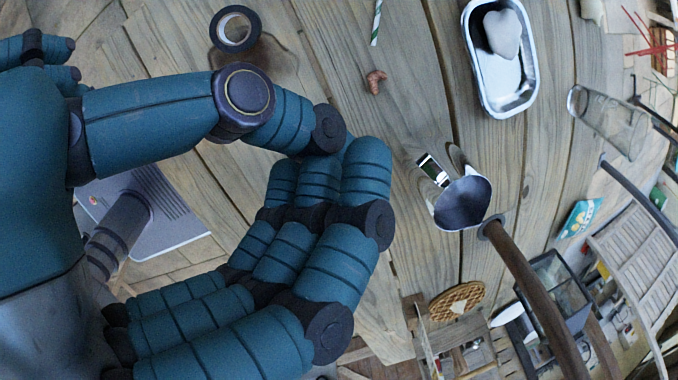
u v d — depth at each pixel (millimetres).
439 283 532
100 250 640
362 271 104
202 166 652
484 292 569
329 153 145
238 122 105
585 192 409
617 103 171
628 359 1288
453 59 258
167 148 91
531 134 319
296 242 132
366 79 274
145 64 471
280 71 263
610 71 784
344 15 229
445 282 533
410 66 265
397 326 646
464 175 236
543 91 274
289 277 124
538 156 345
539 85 269
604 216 1687
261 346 74
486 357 1632
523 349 1500
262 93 110
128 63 460
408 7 222
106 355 58
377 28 233
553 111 293
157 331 82
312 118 135
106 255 652
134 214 820
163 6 198
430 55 256
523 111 297
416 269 489
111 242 684
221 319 99
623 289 1151
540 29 216
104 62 441
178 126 88
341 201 124
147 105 77
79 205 1119
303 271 107
